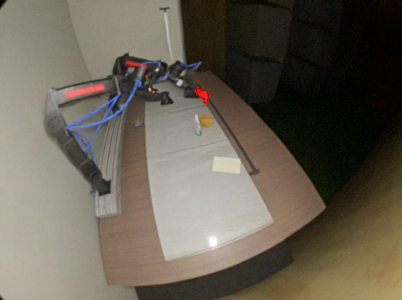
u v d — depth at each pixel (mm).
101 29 811
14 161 230
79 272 387
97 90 311
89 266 498
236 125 771
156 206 499
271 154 636
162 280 324
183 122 799
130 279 311
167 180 570
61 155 645
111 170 561
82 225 648
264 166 597
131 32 999
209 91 1034
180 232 437
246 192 524
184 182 563
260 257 983
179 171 596
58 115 218
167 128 773
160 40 1201
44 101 478
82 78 983
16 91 210
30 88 323
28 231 204
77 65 858
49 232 342
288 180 544
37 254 188
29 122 353
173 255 384
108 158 615
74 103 861
